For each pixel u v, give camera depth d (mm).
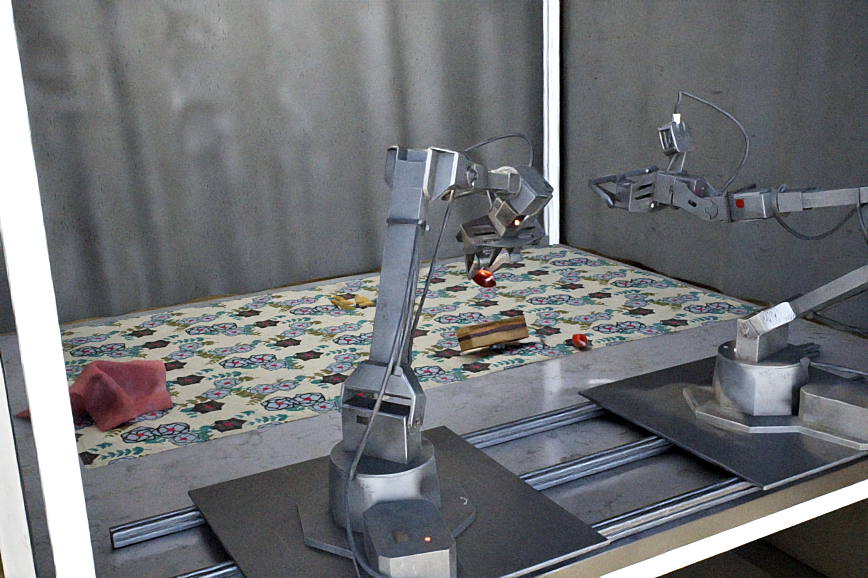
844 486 1324
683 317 1955
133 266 2134
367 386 1148
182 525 1220
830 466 1270
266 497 1241
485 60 2428
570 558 1126
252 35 2142
